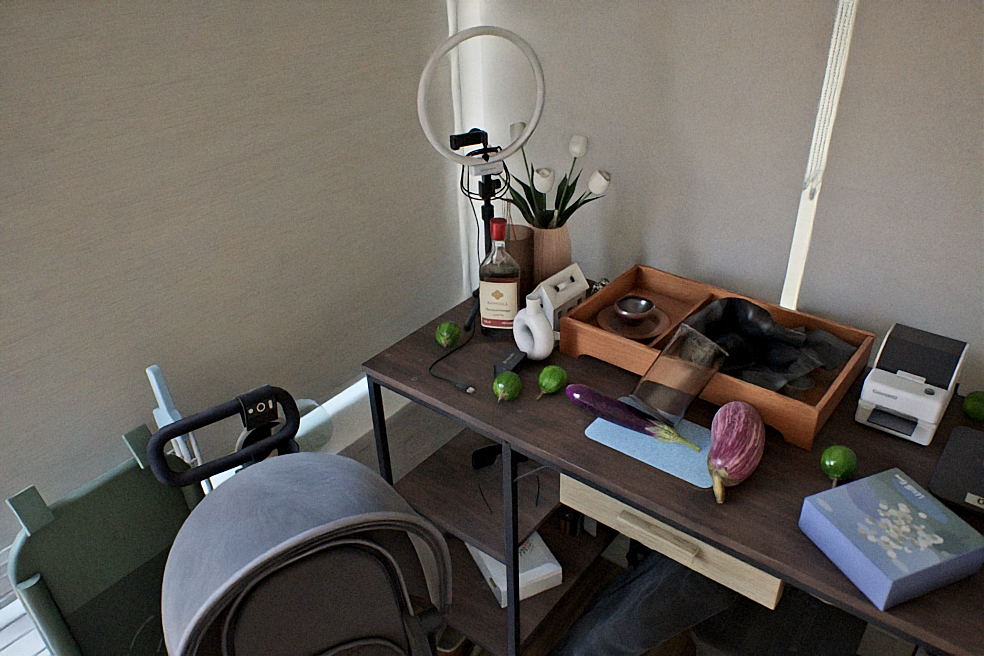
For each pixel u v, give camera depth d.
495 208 2.216
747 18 1.552
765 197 1.692
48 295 1.384
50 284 1.380
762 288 1.792
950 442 1.298
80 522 1.315
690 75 1.678
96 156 1.375
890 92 1.448
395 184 2.003
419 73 1.948
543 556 1.925
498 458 1.839
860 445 1.328
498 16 1.925
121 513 1.371
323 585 1.202
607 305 1.696
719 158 1.720
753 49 1.571
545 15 1.840
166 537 1.452
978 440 1.300
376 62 1.824
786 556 1.123
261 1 1.538
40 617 1.275
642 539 1.299
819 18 1.469
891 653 1.858
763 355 1.498
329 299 1.942
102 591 1.373
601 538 2.061
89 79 1.326
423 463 1.832
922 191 1.487
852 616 1.534
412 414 2.158
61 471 1.509
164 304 1.575
